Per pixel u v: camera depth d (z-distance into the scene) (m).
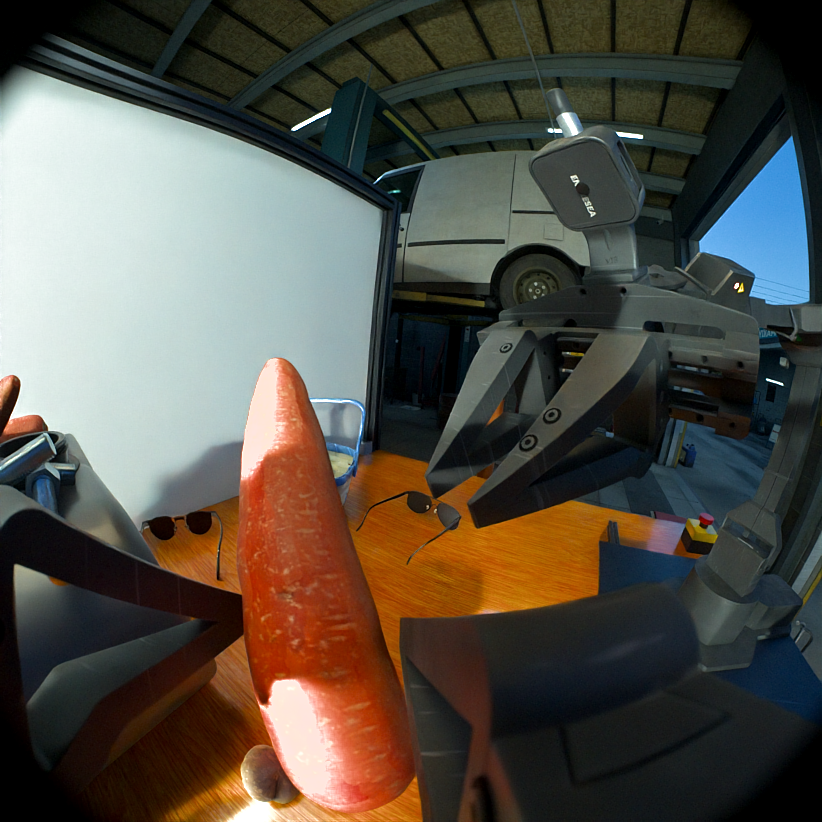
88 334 0.288
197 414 0.499
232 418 0.572
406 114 2.900
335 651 0.057
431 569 0.466
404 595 0.403
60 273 0.219
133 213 0.291
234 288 0.513
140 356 0.380
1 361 0.164
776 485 0.198
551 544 0.541
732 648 0.177
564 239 2.041
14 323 0.173
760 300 0.143
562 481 0.088
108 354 0.327
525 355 0.125
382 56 1.783
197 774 0.098
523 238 2.192
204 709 0.165
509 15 1.075
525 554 0.511
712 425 0.083
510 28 1.222
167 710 0.104
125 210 0.277
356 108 1.885
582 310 0.137
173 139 0.286
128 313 0.343
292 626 0.058
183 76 1.454
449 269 2.560
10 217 0.123
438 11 1.143
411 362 6.648
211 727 0.149
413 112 2.846
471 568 0.472
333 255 0.716
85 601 0.089
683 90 1.146
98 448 0.329
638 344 0.078
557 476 0.088
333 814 0.099
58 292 0.225
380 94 2.396
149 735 0.110
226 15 0.903
